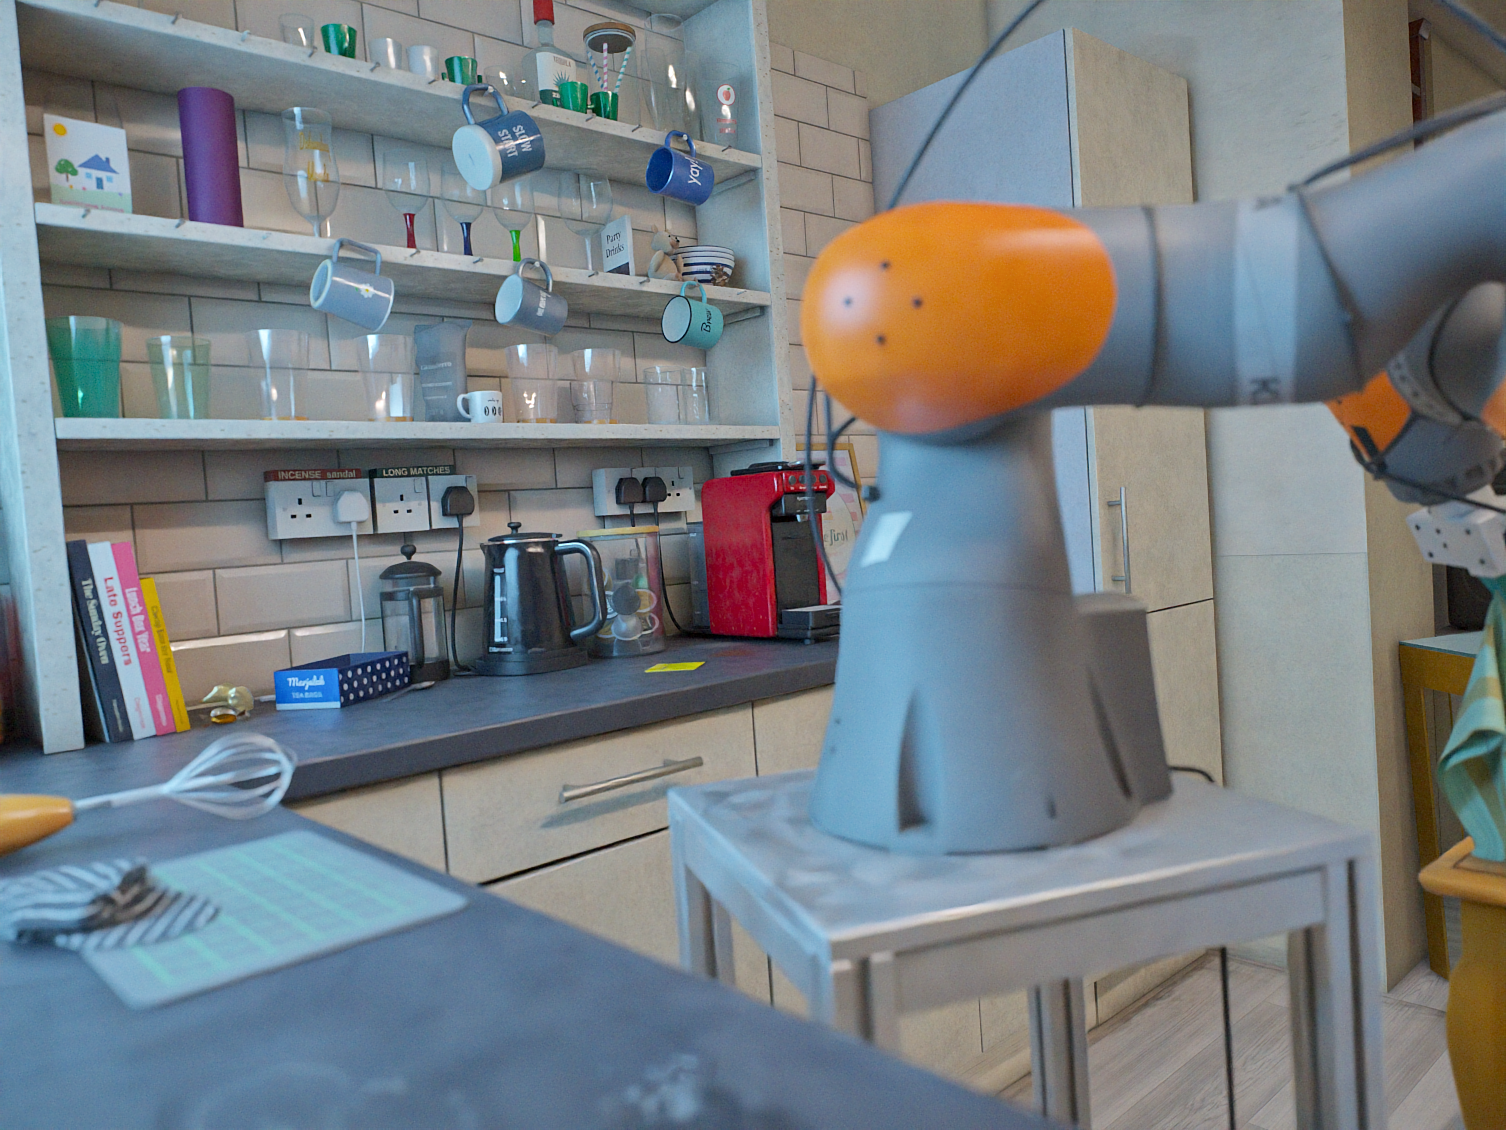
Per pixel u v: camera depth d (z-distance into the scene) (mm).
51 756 1283
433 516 1813
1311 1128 731
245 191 1663
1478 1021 1053
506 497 1957
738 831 811
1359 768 2428
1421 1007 2346
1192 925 672
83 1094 457
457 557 1833
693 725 1534
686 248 2052
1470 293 769
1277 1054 2193
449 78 1722
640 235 2163
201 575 1615
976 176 2416
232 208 1495
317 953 595
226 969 578
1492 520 970
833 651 1770
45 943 644
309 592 1718
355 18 1783
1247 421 2545
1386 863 2427
